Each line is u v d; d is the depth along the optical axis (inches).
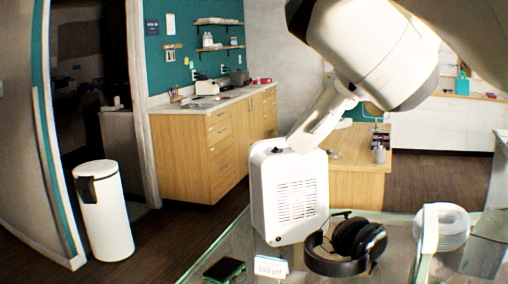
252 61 203.41
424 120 163.34
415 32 13.03
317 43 13.93
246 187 148.02
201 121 117.01
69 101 196.97
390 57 12.75
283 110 204.39
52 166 84.22
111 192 91.94
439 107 158.76
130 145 129.52
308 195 35.87
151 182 129.18
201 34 155.75
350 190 79.81
